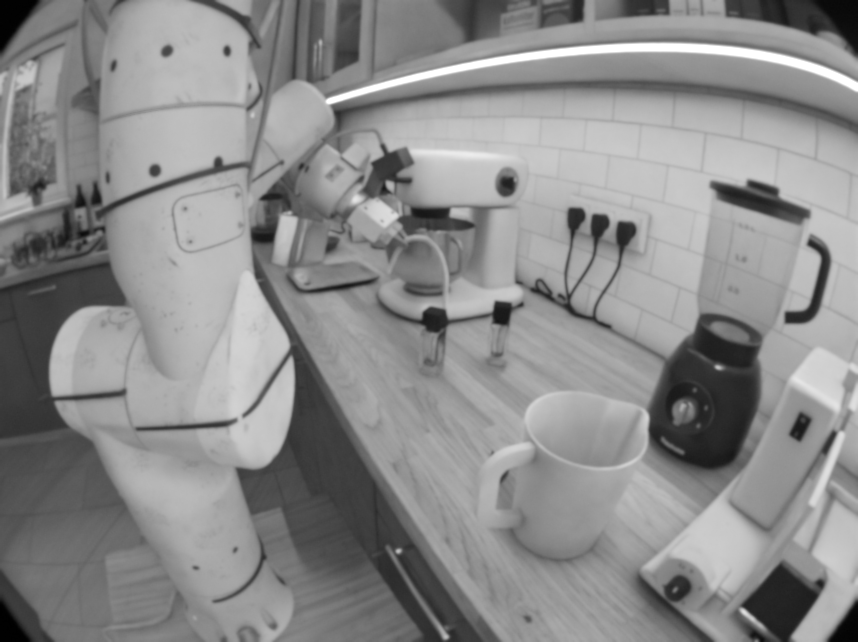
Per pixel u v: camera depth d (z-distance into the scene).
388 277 1.161
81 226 1.668
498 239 0.959
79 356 0.255
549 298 1.036
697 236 0.677
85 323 0.272
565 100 0.881
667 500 0.445
